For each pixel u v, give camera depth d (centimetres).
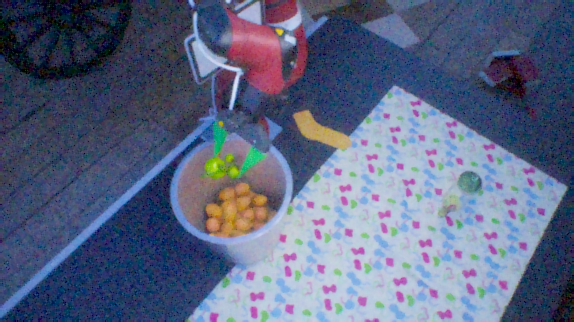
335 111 155.7
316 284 123.1
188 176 109.3
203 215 124.6
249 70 82.4
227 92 116.8
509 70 272.8
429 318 117.8
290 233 131.2
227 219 120.4
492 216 133.9
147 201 137.0
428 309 118.9
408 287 122.5
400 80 163.4
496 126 152.1
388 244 129.3
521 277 123.8
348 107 157.0
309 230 131.5
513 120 153.5
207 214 127.8
